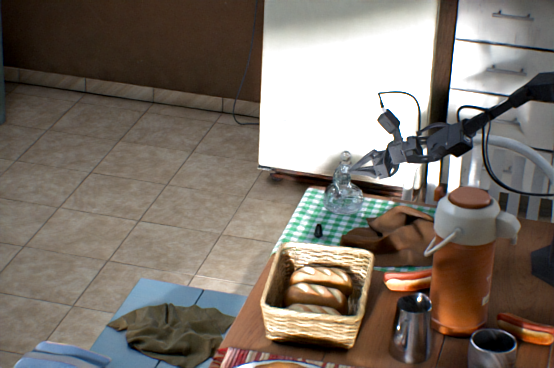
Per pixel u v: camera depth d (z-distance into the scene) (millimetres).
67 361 2616
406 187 3507
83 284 4470
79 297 4402
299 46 4857
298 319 2743
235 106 5711
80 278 4502
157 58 5720
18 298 4376
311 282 2922
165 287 3569
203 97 5732
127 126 5582
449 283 2787
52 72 5871
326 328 2742
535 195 3145
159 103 5808
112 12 5686
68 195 5022
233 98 5708
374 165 3208
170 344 3311
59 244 4697
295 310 2737
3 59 5904
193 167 5273
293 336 2769
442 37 4945
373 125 4910
